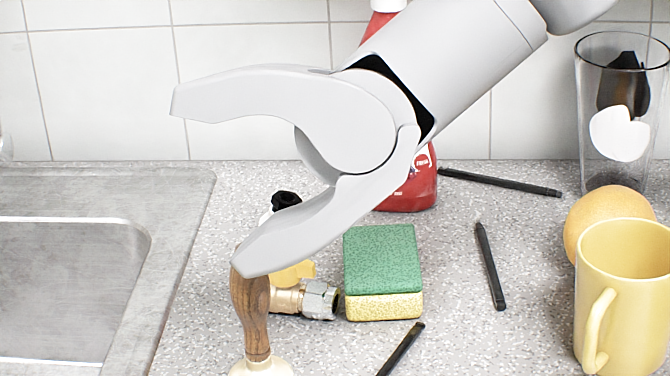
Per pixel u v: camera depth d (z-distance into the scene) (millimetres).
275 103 544
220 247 925
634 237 761
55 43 1007
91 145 1065
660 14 938
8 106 1049
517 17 540
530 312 821
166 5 978
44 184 1033
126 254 983
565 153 1022
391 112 554
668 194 960
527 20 542
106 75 1021
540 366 763
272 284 816
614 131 894
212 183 1017
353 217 550
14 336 1046
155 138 1054
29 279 1011
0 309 1032
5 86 1037
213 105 551
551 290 844
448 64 545
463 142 1026
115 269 995
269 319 832
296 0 965
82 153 1070
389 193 547
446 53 544
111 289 1006
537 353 777
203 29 988
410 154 544
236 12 976
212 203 990
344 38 980
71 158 1075
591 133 910
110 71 1019
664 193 962
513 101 999
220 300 857
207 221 963
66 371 1041
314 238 554
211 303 854
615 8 940
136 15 985
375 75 552
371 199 548
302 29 979
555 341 787
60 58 1016
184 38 994
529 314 819
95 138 1060
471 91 557
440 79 547
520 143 1021
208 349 802
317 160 560
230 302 854
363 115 542
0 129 986
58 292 1014
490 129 1016
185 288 873
